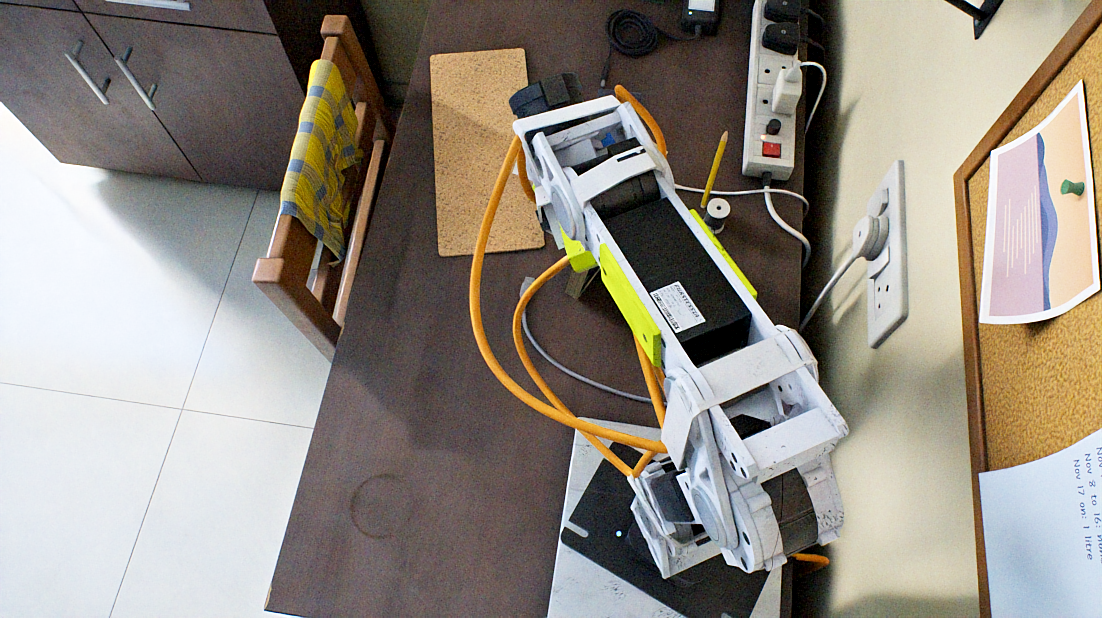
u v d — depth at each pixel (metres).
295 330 1.804
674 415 0.497
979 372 0.581
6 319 1.814
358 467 0.923
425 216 1.058
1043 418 0.494
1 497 1.653
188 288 1.846
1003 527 0.496
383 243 1.041
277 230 0.932
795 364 0.475
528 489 0.913
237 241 1.895
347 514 0.902
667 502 0.644
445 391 0.960
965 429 0.616
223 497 1.653
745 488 0.487
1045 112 0.541
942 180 0.725
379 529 0.895
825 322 1.045
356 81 1.129
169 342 1.792
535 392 0.960
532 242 1.037
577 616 0.844
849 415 0.897
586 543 0.864
